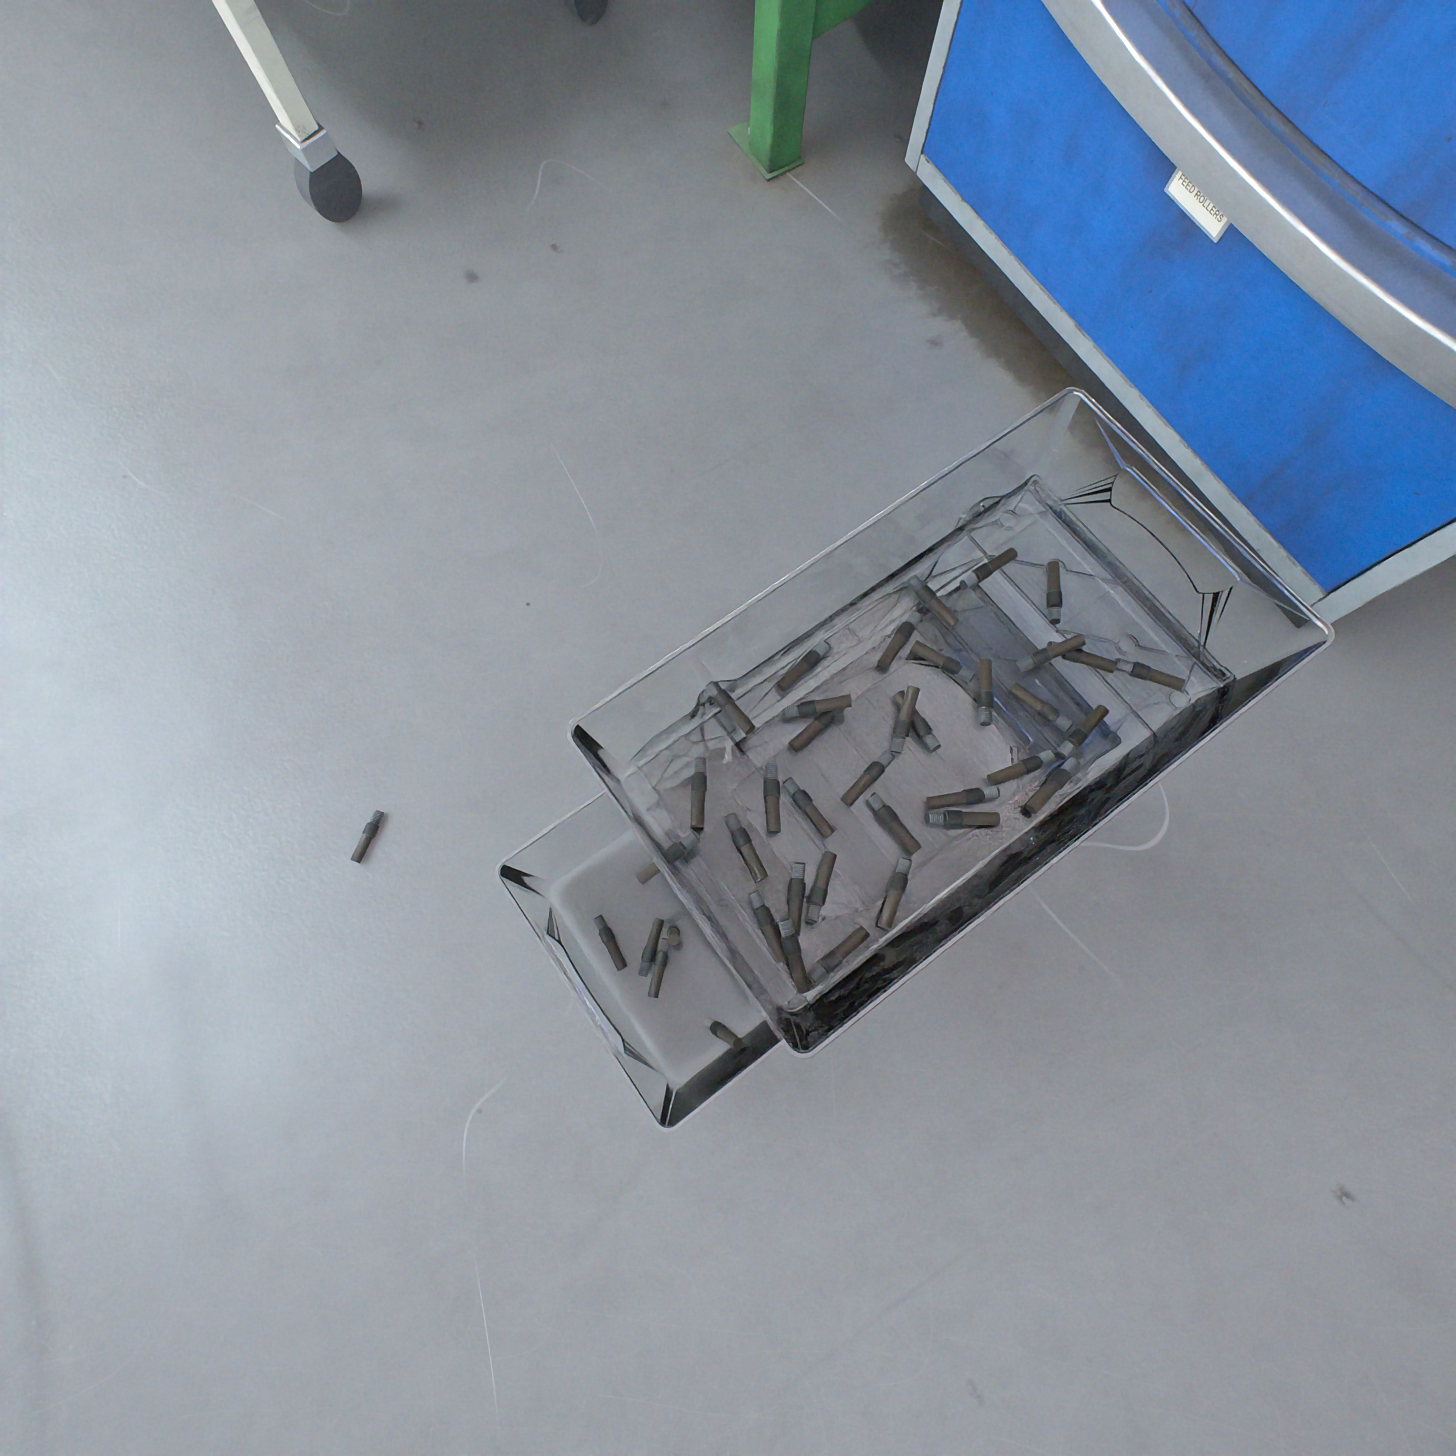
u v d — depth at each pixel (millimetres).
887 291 1018
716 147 1087
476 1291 706
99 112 1075
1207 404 808
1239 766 842
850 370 984
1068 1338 698
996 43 832
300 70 1110
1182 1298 708
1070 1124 744
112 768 841
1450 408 662
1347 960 787
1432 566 718
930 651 660
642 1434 679
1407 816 827
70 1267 719
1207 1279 712
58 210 1037
